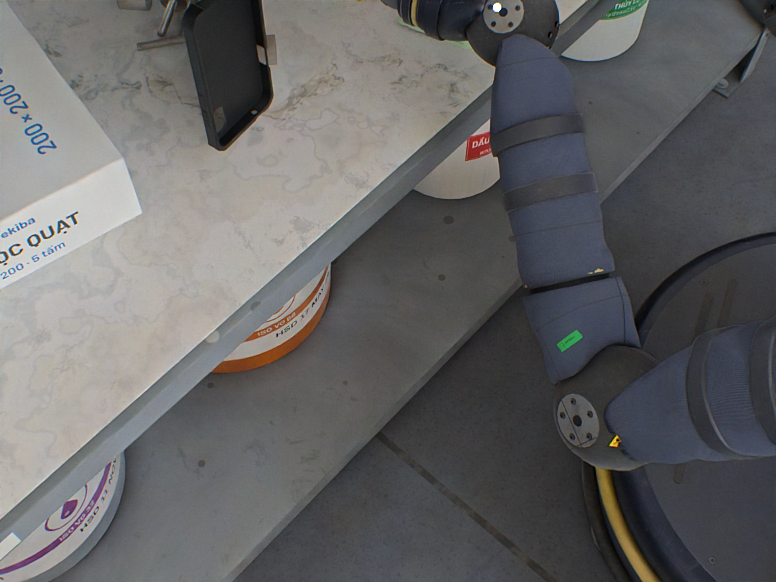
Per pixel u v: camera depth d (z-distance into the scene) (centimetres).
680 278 117.3
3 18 83.0
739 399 63.0
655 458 71.4
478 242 136.4
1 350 75.5
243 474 119.2
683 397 66.3
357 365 126.7
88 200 76.8
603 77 151.9
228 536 115.4
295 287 81.2
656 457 71.2
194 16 72.3
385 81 89.6
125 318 77.0
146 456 120.2
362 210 82.7
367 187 83.7
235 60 81.4
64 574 113.0
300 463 120.0
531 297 76.9
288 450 120.8
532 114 75.6
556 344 75.5
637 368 73.5
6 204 73.5
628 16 146.6
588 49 150.8
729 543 101.2
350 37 92.3
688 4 160.1
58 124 77.4
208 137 83.6
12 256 76.2
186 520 116.3
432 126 87.1
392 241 136.3
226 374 125.9
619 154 144.4
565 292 75.0
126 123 86.8
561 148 75.7
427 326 129.7
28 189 74.2
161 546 114.7
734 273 117.6
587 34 148.2
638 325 114.2
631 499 104.5
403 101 88.5
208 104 79.4
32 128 77.2
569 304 74.7
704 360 65.7
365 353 127.6
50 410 73.1
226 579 113.6
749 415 62.8
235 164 84.7
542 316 76.3
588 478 121.3
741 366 63.0
